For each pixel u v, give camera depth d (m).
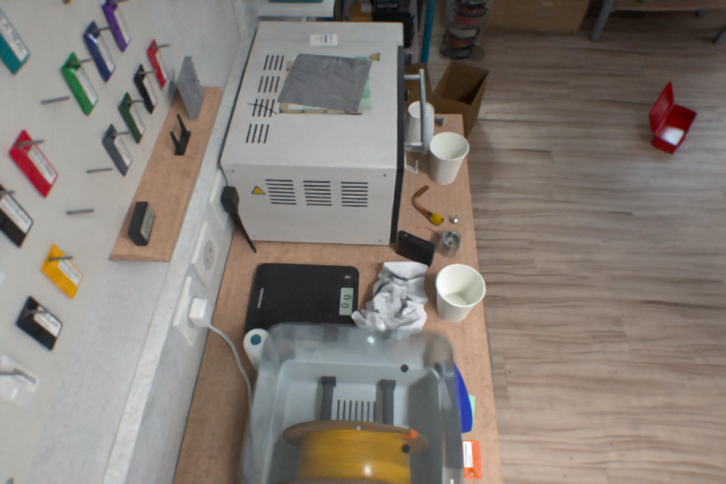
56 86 0.448
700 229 2.122
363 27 1.050
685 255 2.048
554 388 1.746
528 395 1.734
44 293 0.444
